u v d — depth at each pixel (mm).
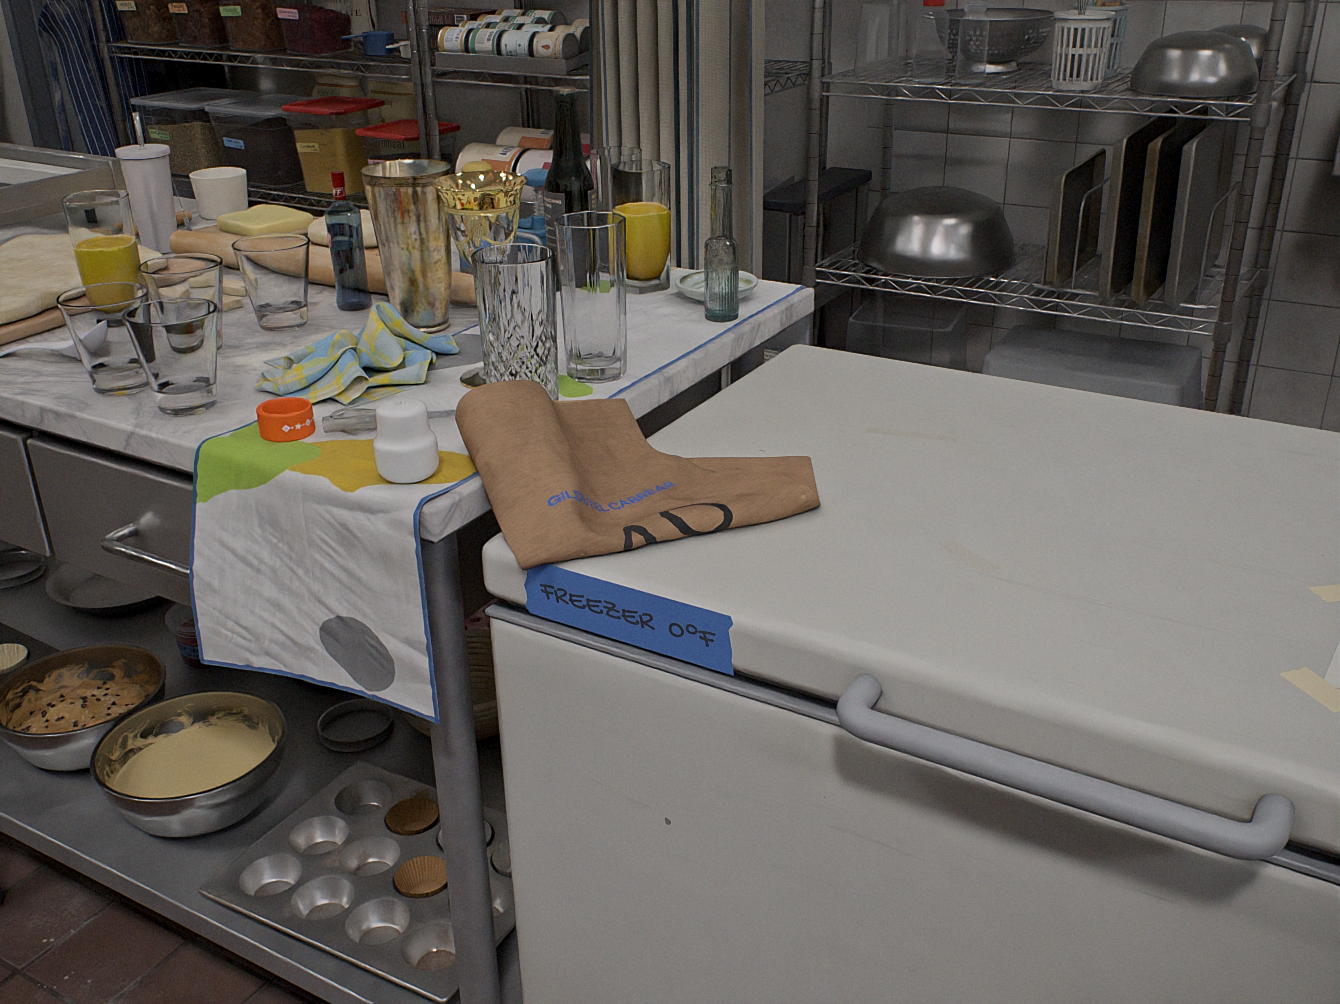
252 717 1800
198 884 1599
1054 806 869
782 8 3288
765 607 953
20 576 2289
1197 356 2900
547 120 3780
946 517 1081
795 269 3024
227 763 1734
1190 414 1274
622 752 1067
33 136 5003
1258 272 2876
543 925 1211
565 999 1237
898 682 891
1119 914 876
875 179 3330
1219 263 2982
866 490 1131
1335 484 1125
